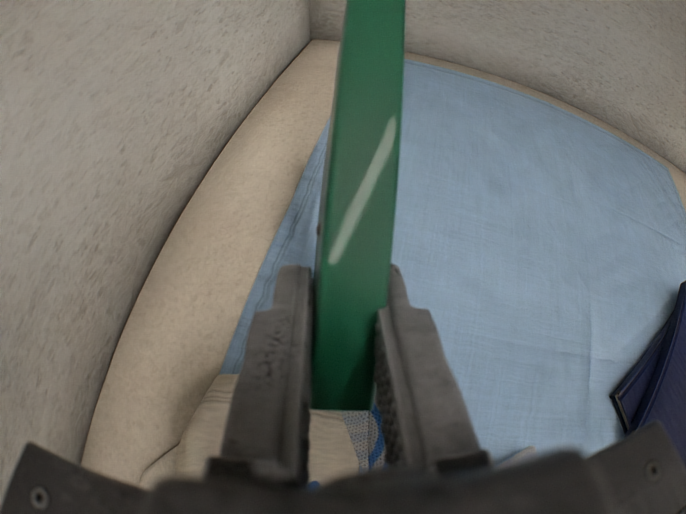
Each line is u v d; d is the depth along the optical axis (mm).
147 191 199
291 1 300
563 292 212
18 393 99
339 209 83
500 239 233
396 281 97
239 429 51
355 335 85
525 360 188
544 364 186
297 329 78
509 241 233
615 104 311
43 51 78
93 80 119
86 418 158
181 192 241
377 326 81
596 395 171
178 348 190
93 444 149
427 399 58
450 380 63
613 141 318
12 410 91
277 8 278
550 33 277
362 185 83
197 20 179
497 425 168
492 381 182
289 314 82
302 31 362
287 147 276
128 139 165
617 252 231
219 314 202
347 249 84
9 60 61
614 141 318
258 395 59
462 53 355
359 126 82
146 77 159
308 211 241
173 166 221
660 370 155
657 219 256
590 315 201
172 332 195
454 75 349
